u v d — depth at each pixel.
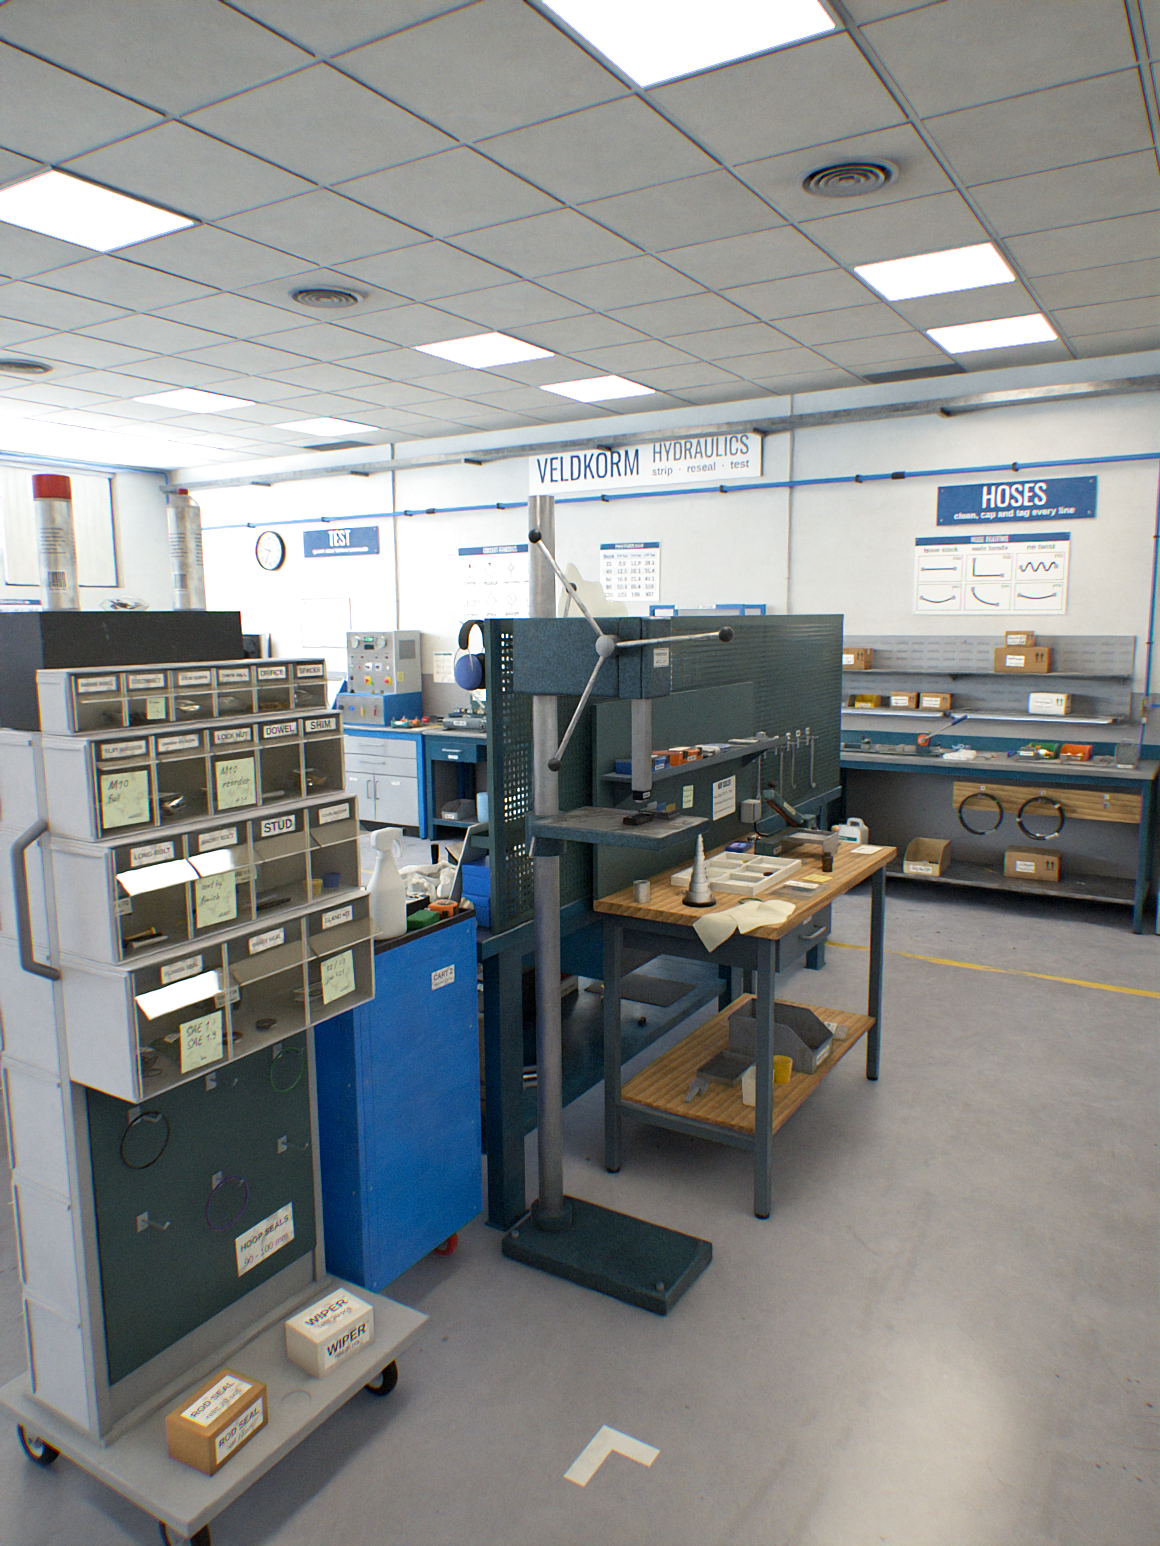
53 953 1.921
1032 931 5.933
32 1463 2.253
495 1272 2.895
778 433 7.156
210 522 10.202
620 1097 3.392
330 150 3.306
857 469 6.910
